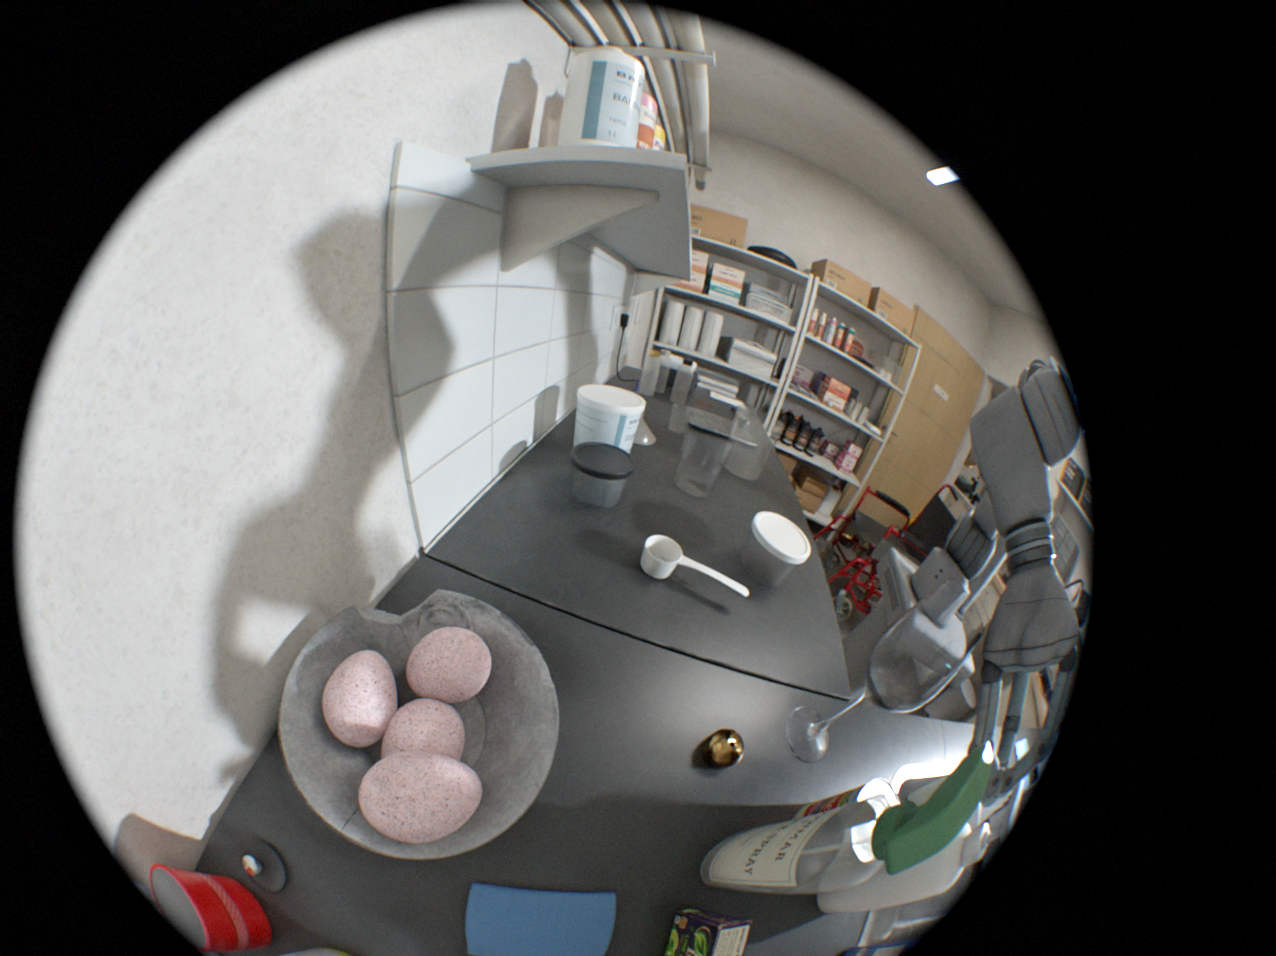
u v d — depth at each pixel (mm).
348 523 278
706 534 492
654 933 121
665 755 249
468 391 379
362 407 247
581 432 579
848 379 1654
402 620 272
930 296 784
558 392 685
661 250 528
